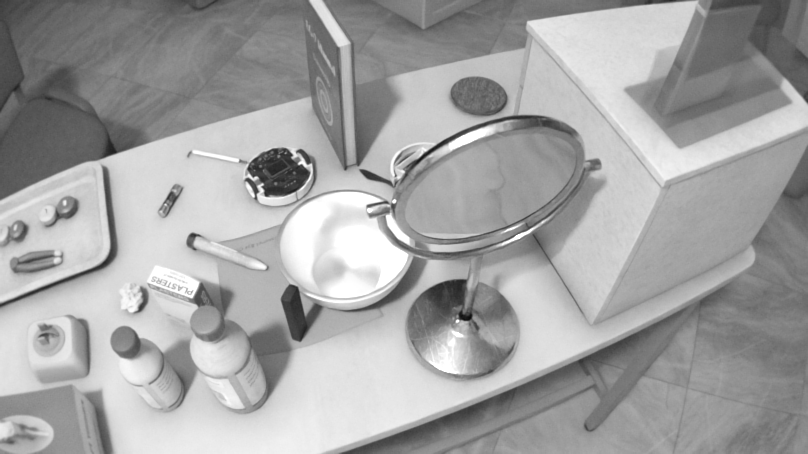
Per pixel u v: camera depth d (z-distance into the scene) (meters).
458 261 0.783
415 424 0.660
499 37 2.380
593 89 0.584
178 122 2.019
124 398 0.637
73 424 0.537
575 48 0.627
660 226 0.589
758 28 2.680
